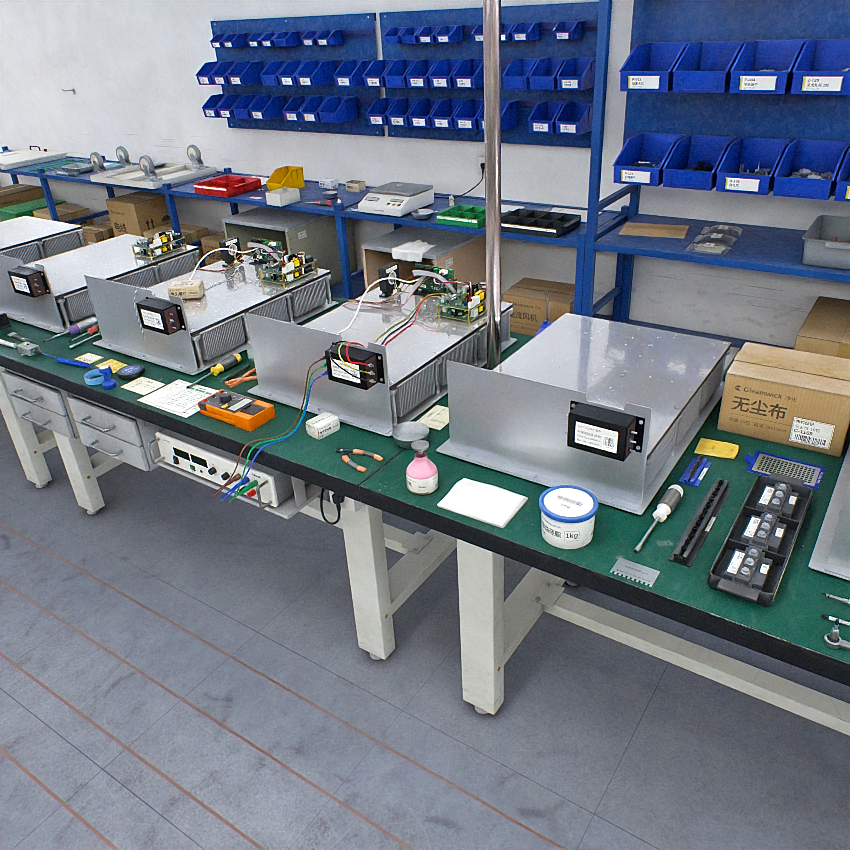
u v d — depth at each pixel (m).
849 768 1.833
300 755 1.944
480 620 1.845
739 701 2.020
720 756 1.879
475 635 1.883
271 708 2.079
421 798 1.822
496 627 1.847
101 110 5.921
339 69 4.272
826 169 2.971
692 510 1.468
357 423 1.816
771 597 1.219
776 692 1.802
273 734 2.004
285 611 2.411
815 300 3.557
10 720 2.089
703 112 3.144
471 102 4.038
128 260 2.742
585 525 1.362
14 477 3.208
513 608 2.092
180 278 2.523
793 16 2.824
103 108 5.896
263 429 1.840
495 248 1.798
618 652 2.191
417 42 3.984
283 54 4.654
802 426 1.615
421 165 4.467
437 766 1.895
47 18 5.800
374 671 2.175
